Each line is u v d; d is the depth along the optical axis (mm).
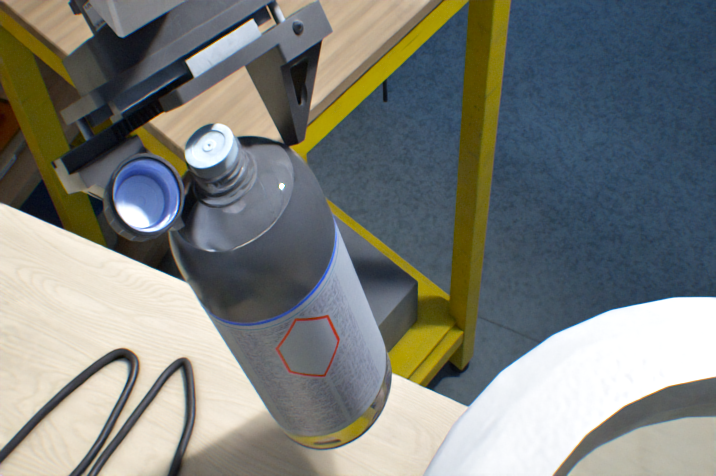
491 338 1709
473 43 1121
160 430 679
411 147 1959
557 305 1743
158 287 745
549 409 232
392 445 667
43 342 721
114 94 416
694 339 241
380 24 923
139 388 698
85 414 688
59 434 680
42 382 703
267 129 853
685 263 1786
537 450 226
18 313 736
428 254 1813
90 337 722
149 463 666
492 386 246
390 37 916
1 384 703
